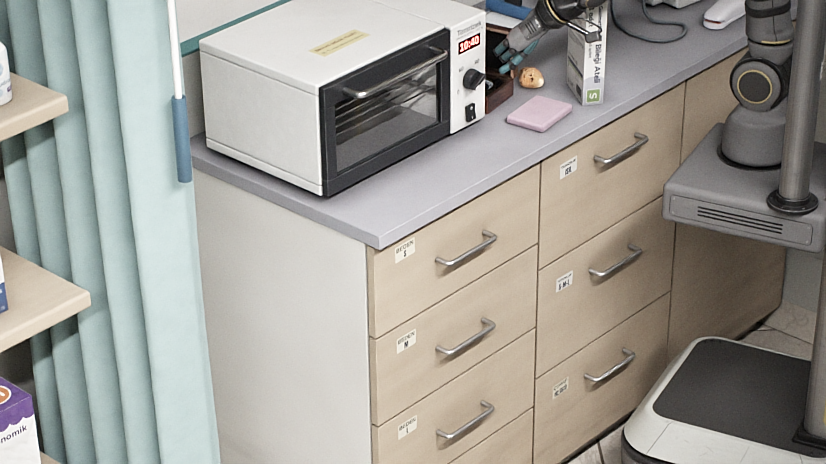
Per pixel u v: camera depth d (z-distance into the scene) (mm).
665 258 4079
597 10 3601
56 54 2987
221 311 3728
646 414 3922
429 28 3471
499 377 3776
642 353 4153
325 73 3327
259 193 3487
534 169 3608
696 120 3969
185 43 3547
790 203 3497
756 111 3601
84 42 2922
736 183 3595
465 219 3505
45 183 3166
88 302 3111
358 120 3601
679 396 3960
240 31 3485
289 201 3437
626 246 3946
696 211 3597
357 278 3399
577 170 3714
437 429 3683
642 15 4047
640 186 3903
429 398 3626
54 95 2924
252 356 3718
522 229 3650
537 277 3754
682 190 3593
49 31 2967
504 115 3677
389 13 3532
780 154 3631
